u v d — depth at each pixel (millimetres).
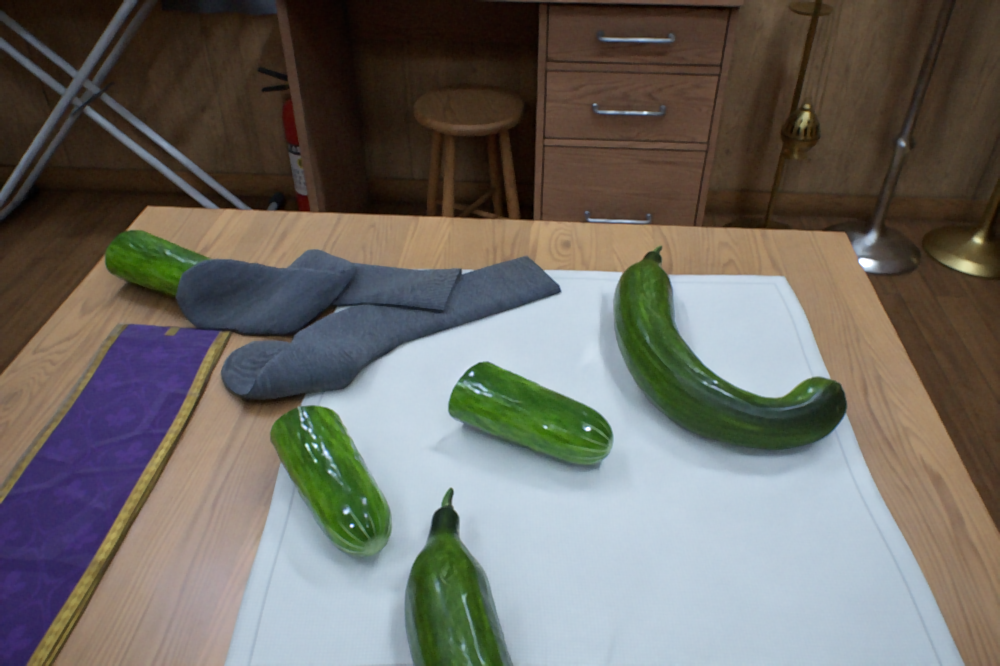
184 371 694
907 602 519
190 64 2486
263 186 2724
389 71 2455
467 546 554
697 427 618
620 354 720
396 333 730
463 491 593
